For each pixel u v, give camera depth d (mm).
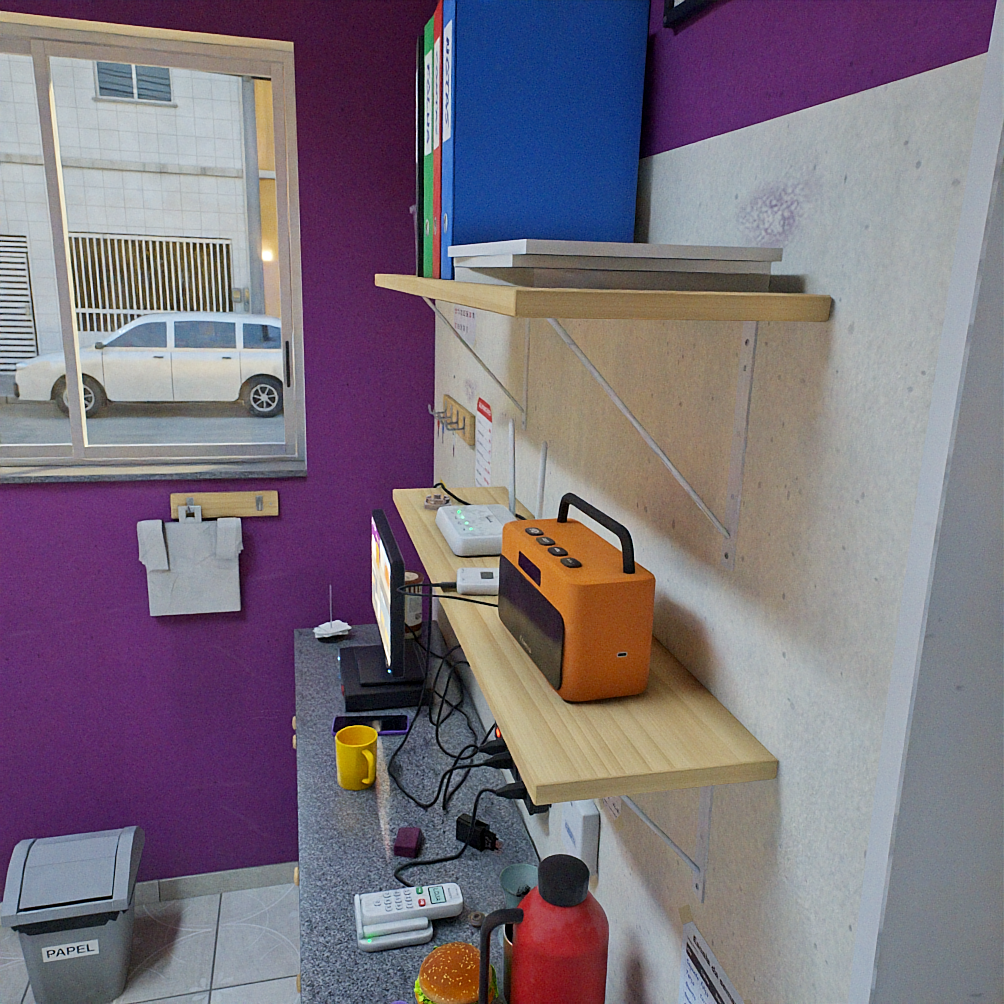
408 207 2374
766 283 717
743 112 798
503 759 1577
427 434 2537
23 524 2345
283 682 2618
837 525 677
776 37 744
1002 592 593
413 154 2345
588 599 819
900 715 609
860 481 649
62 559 2388
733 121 815
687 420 924
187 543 2415
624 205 989
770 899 794
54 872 2238
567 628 829
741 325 810
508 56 921
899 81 600
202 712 2582
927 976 662
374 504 2551
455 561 1255
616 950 1186
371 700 1991
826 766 702
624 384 1094
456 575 1198
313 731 1906
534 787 718
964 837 638
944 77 561
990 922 663
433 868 1485
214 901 2697
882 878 635
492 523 1342
